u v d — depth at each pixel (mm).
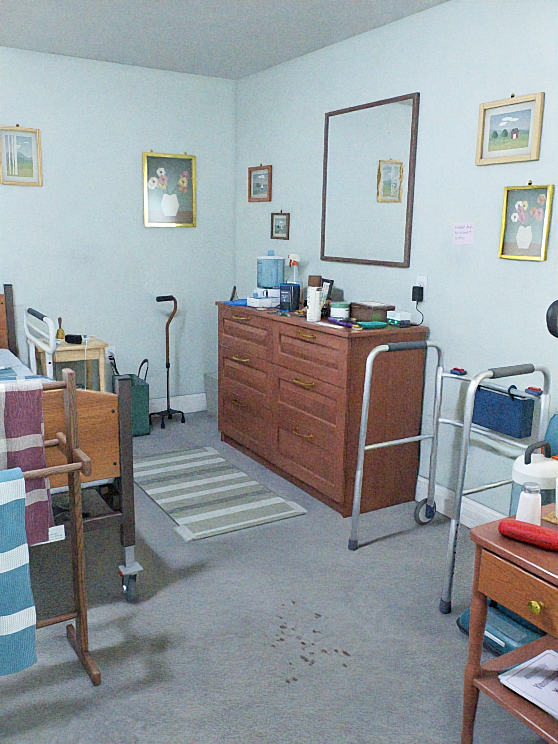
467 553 2750
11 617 1735
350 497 3054
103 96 4031
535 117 2490
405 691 1921
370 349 2946
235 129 4512
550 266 2521
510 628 2080
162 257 4419
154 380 4558
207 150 4438
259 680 1954
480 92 2725
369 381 2626
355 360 2914
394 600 2390
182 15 3089
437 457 3141
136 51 3752
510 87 2599
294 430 3275
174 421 4506
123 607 2311
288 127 3958
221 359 3958
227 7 2963
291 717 1810
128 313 4372
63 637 2137
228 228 4626
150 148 4239
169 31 3350
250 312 3571
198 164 4424
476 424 2756
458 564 2657
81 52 3800
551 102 2452
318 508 3159
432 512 2964
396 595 2423
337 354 2958
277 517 3039
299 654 2077
